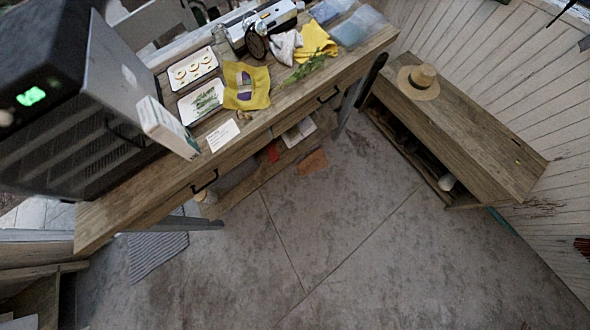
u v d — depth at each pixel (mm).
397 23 1176
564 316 860
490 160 822
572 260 844
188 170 471
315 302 1019
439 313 939
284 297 1043
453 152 931
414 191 1231
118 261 1210
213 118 539
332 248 1129
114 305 1096
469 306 936
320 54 557
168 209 573
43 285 995
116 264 1202
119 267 1192
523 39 709
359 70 713
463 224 1109
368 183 1283
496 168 803
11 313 930
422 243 1090
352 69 615
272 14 622
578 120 657
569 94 653
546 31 643
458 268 1015
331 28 674
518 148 832
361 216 1193
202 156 485
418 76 983
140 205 441
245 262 1141
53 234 937
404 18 1121
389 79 1093
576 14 567
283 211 1256
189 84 582
